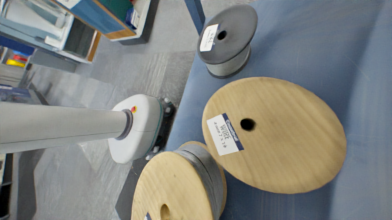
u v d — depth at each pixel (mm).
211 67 328
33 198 1580
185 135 401
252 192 268
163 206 232
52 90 2749
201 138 364
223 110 219
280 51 303
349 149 217
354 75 234
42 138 312
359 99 224
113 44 1559
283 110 172
